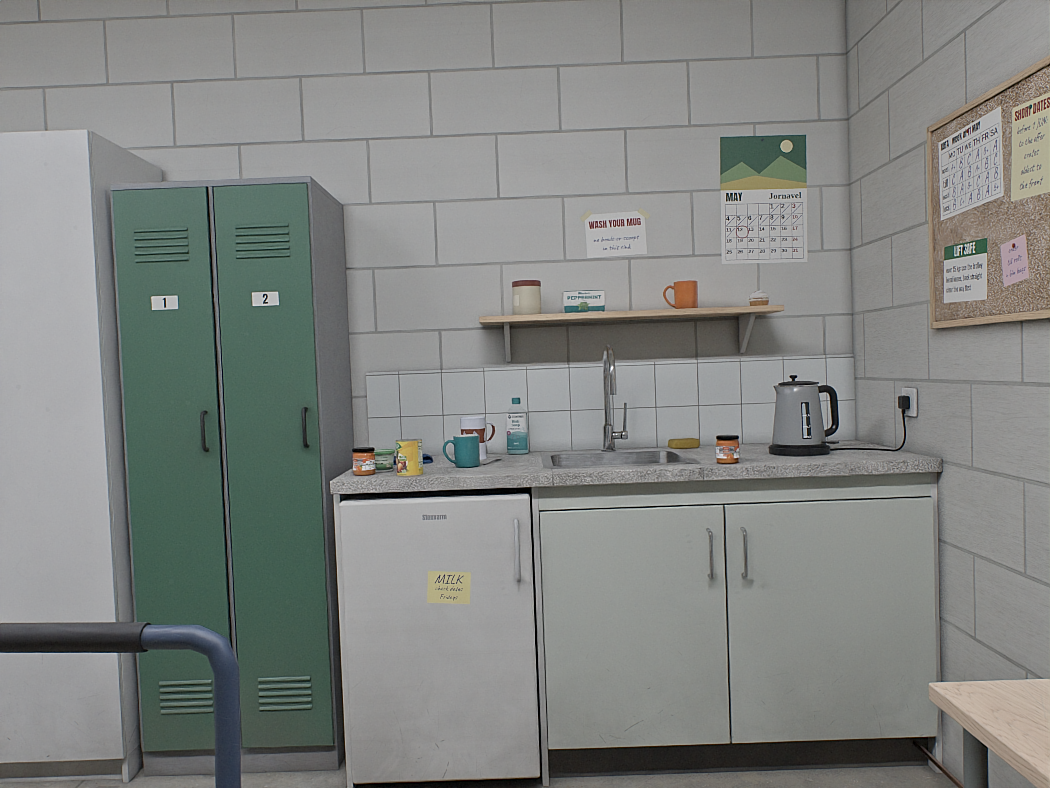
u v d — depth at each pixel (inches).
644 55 114.53
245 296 97.84
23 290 96.68
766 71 114.48
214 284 98.44
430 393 116.17
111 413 98.91
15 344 96.93
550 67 114.70
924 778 93.55
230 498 98.79
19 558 97.93
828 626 93.35
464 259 115.83
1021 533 77.74
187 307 97.94
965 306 85.04
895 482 93.40
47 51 115.16
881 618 93.26
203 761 100.88
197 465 98.67
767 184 114.92
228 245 97.62
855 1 110.56
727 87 114.61
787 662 93.54
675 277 115.69
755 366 115.66
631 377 115.86
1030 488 76.09
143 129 115.47
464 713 92.95
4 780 100.81
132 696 101.43
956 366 88.28
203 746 100.01
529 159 115.21
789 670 93.58
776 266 115.52
